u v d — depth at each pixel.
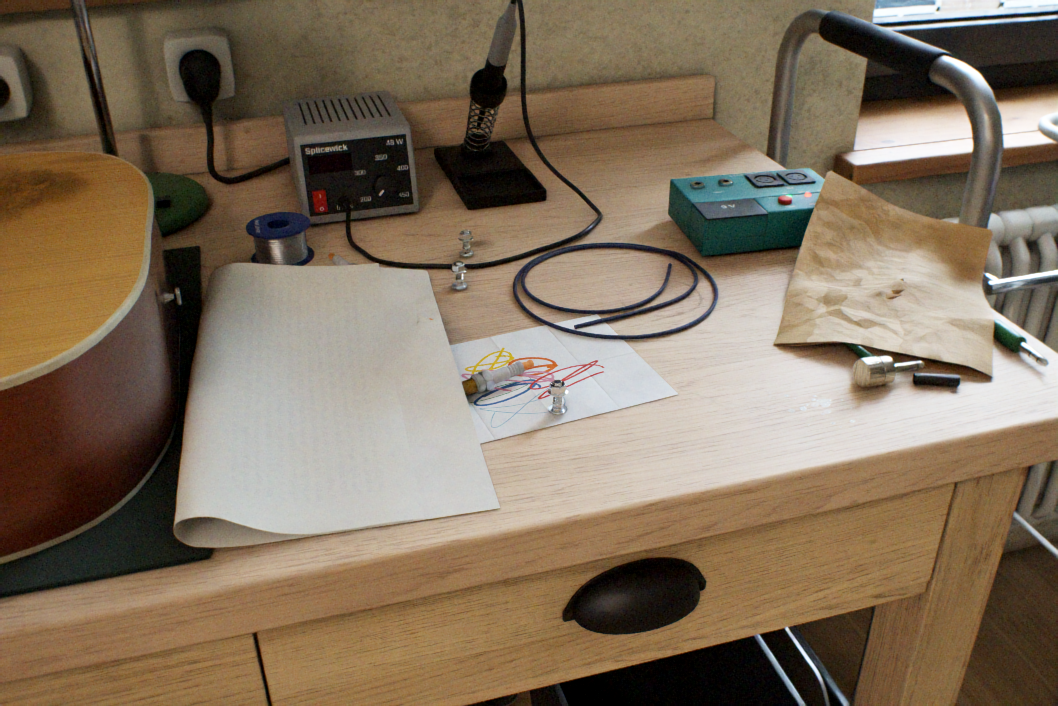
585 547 0.589
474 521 0.574
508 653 0.676
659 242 0.903
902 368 0.693
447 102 1.113
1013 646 1.636
